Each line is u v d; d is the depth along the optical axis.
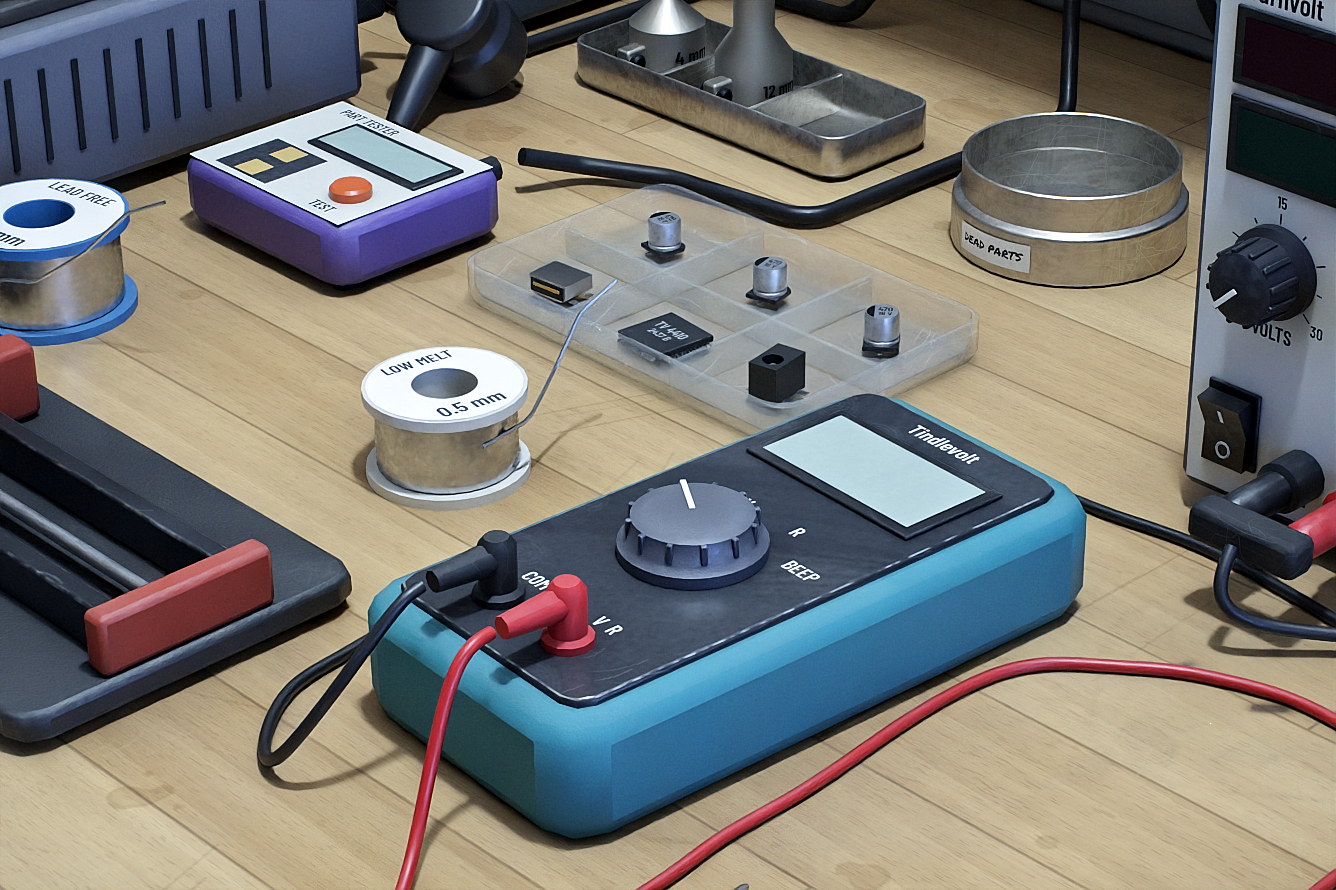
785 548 0.755
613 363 0.915
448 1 1.060
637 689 0.706
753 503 0.774
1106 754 0.738
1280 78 0.765
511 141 1.058
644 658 0.713
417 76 1.056
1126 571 0.810
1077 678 0.767
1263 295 0.772
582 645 0.714
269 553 0.773
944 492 0.775
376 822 0.718
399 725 0.752
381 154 0.985
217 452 0.871
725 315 0.942
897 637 0.747
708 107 1.053
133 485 0.833
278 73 1.047
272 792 0.729
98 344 0.930
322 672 0.770
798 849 0.707
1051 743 0.743
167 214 1.010
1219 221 0.796
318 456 0.869
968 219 0.966
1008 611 0.771
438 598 0.737
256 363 0.918
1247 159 0.781
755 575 0.744
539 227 0.998
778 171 1.034
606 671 0.709
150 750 0.744
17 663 0.758
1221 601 0.769
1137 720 0.751
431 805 0.724
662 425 0.882
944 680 0.767
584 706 0.700
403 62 1.121
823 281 0.961
